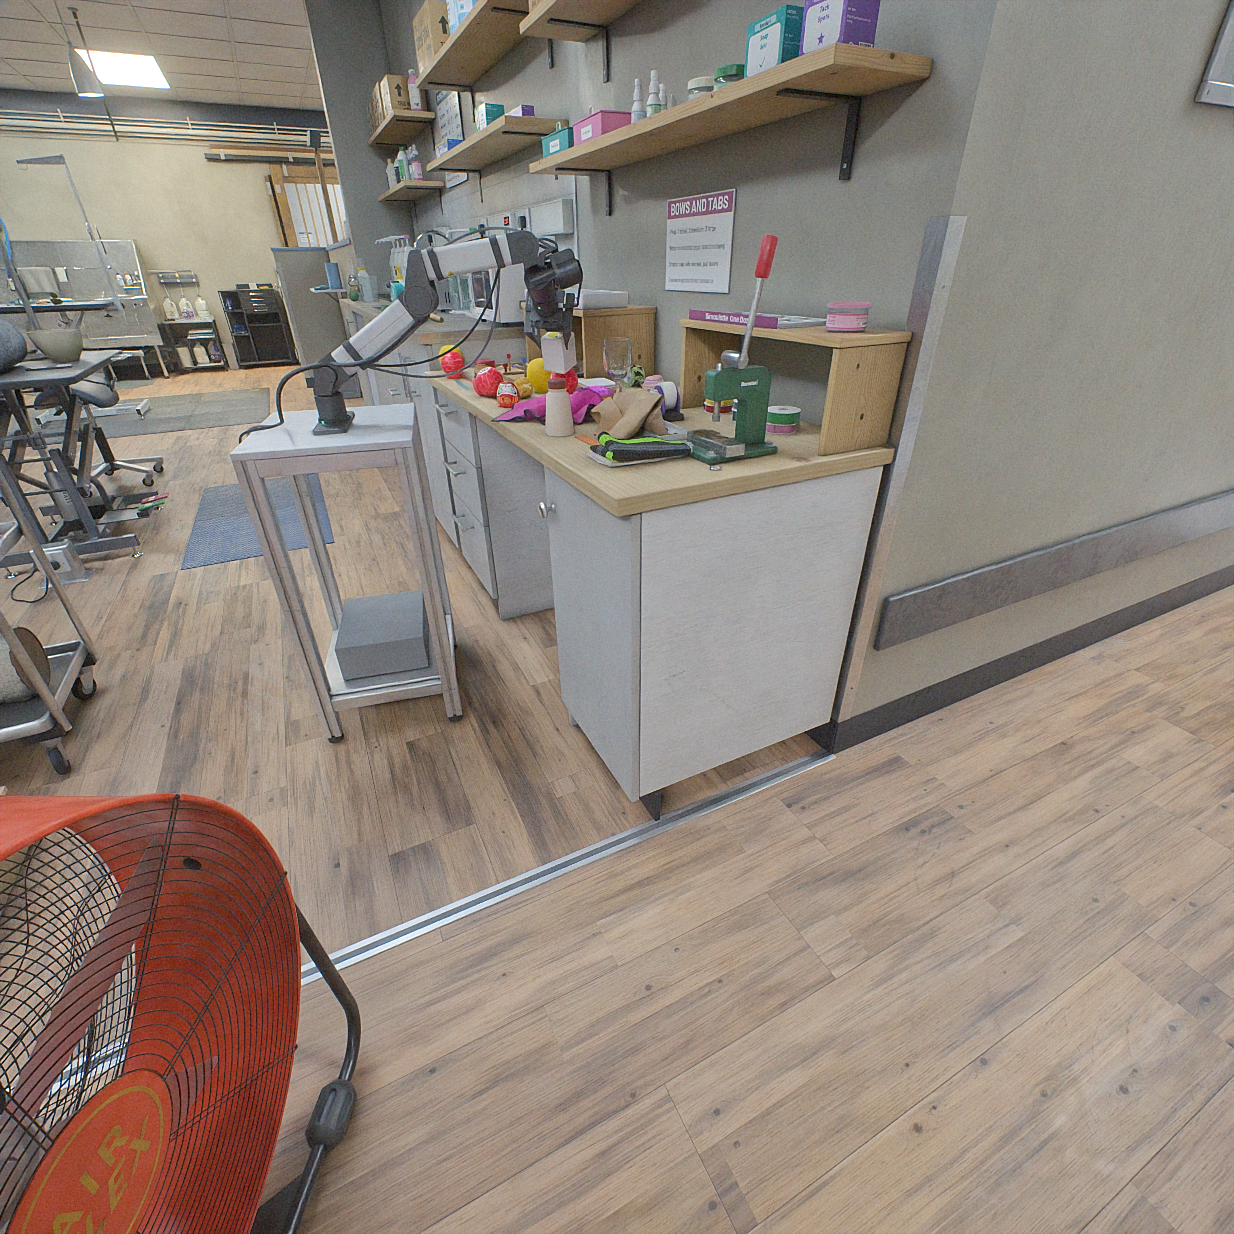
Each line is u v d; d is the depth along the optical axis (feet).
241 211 23.806
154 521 10.061
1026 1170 2.751
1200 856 4.161
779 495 3.585
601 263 6.613
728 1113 2.953
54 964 3.646
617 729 4.180
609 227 6.283
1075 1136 2.854
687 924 3.797
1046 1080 3.049
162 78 19.086
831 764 4.975
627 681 3.800
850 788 4.747
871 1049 3.181
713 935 3.733
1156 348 4.558
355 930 3.800
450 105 9.696
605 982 3.500
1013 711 5.513
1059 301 3.851
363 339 4.343
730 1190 2.709
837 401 3.510
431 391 7.088
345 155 12.982
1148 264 4.077
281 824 4.534
